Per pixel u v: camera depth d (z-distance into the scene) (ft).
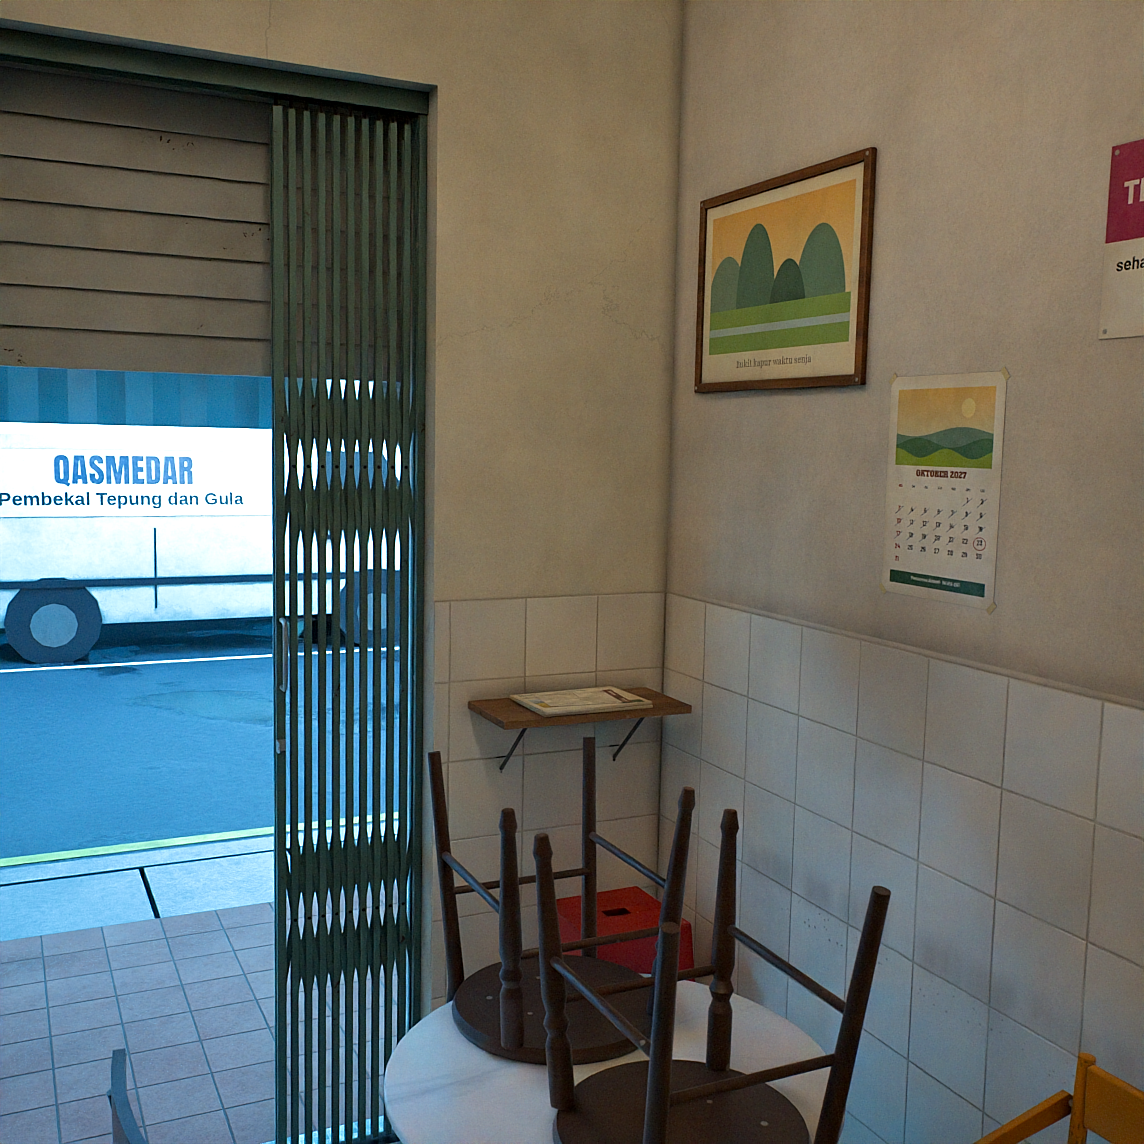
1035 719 6.764
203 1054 11.546
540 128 9.551
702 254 9.717
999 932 7.055
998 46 6.905
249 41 8.556
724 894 6.491
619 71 9.788
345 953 9.898
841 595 8.316
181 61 8.575
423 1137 5.978
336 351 9.323
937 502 7.441
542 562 9.959
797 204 8.604
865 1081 8.202
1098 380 6.341
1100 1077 5.801
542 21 9.465
